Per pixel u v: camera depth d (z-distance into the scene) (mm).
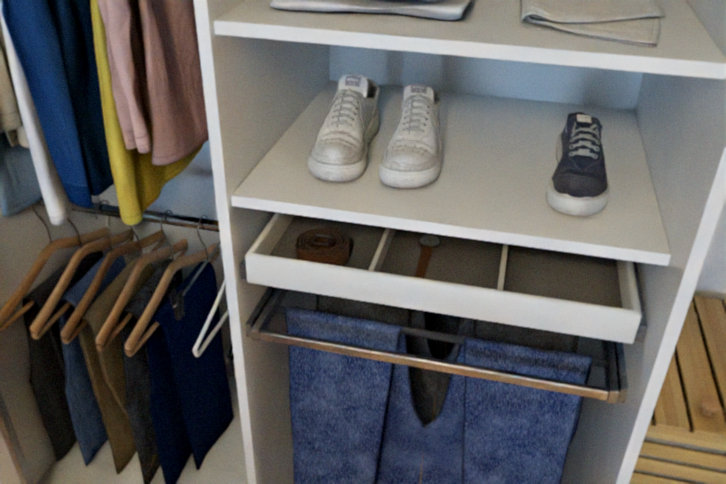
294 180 1083
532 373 1156
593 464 1268
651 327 975
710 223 807
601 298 1086
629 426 1023
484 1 1016
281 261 1082
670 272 913
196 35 1201
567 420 1182
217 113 955
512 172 1121
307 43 1302
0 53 1125
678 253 887
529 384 1093
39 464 1718
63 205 1217
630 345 1096
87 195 1162
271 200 1027
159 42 1063
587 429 1387
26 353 1609
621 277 1113
